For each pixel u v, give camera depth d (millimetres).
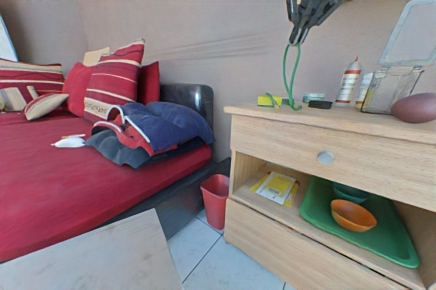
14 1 1520
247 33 801
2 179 424
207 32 936
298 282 530
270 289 586
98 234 214
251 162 716
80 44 1961
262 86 833
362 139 322
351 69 533
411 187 299
